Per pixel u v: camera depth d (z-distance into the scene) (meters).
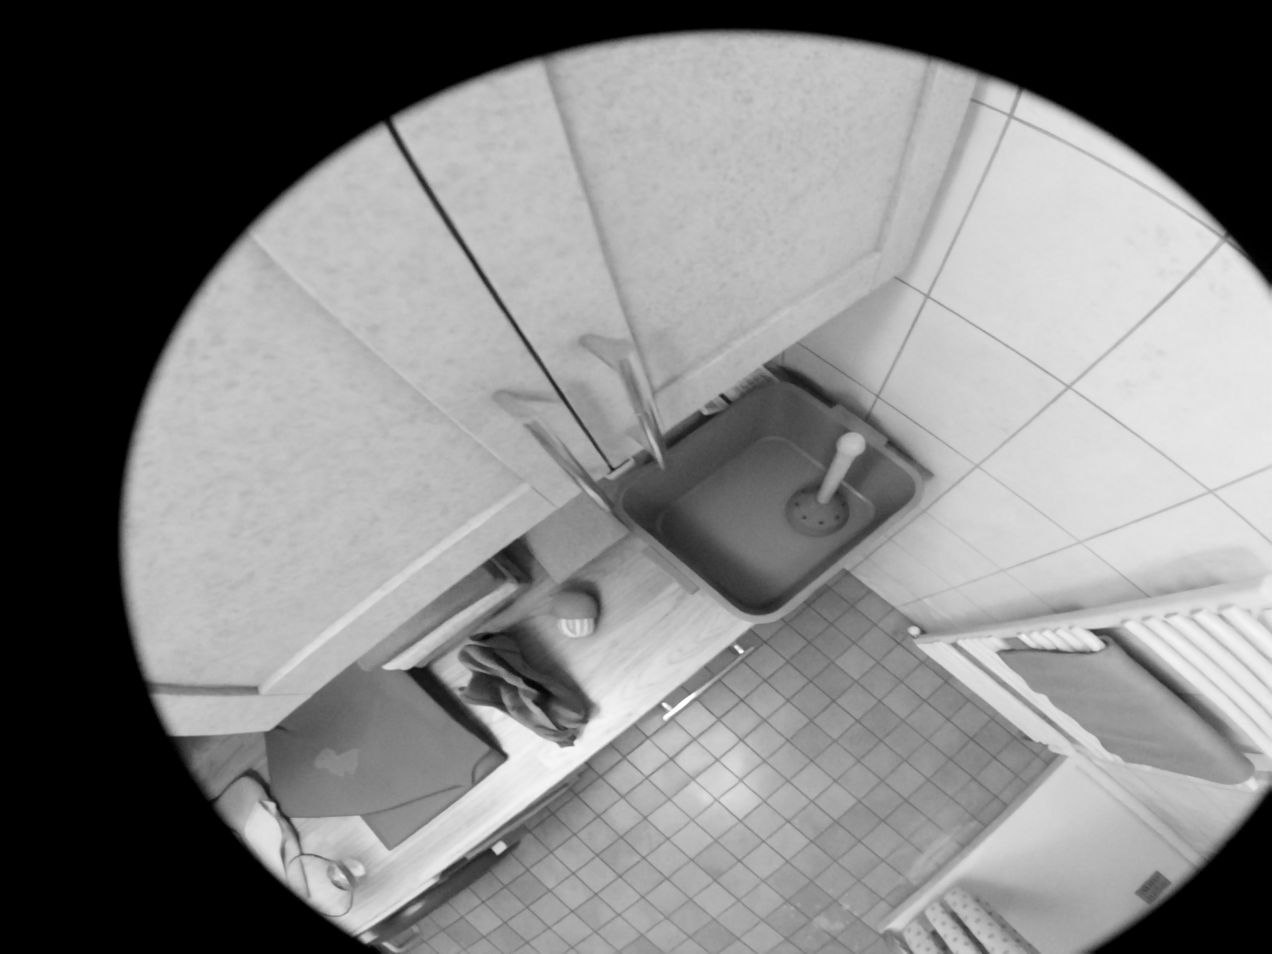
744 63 0.206
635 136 0.212
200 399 0.173
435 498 0.335
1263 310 0.322
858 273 0.466
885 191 0.388
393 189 0.158
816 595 1.723
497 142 0.168
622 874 1.463
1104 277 0.412
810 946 1.386
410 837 0.714
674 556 0.704
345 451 0.252
